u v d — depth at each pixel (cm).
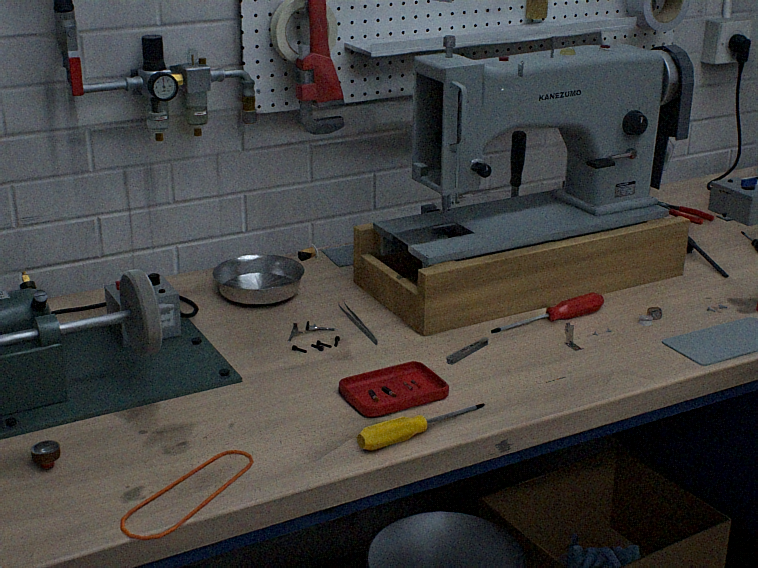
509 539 189.5
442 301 169.3
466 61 167.9
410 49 188.5
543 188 229.0
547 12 211.2
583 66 175.8
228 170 193.6
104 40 175.6
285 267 188.3
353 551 238.8
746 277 192.3
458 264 169.7
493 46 208.1
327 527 233.0
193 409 149.1
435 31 201.0
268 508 130.6
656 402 157.1
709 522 212.8
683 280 190.9
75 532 124.0
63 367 147.3
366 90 198.4
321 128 186.7
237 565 225.0
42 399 147.4
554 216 186.3
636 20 215.6
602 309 179.7
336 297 183.4
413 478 139.9
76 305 179.9
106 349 163.7
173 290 166.2
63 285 186.5
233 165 193.7
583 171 188.5
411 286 172.7
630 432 243.2
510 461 151.1
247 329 172.0
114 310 164.6
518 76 170.5
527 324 174.3
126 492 131.1
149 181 187.4
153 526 125.0
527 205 191.4
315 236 206.7
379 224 182.3
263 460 137.6
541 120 175.5
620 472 231.8
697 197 231.6
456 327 172.5
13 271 181.6
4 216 177.8
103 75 177.5
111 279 190.3
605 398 152.6
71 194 181.7
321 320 175.2
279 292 177.8
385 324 174.0
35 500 129.6
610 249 182.4
